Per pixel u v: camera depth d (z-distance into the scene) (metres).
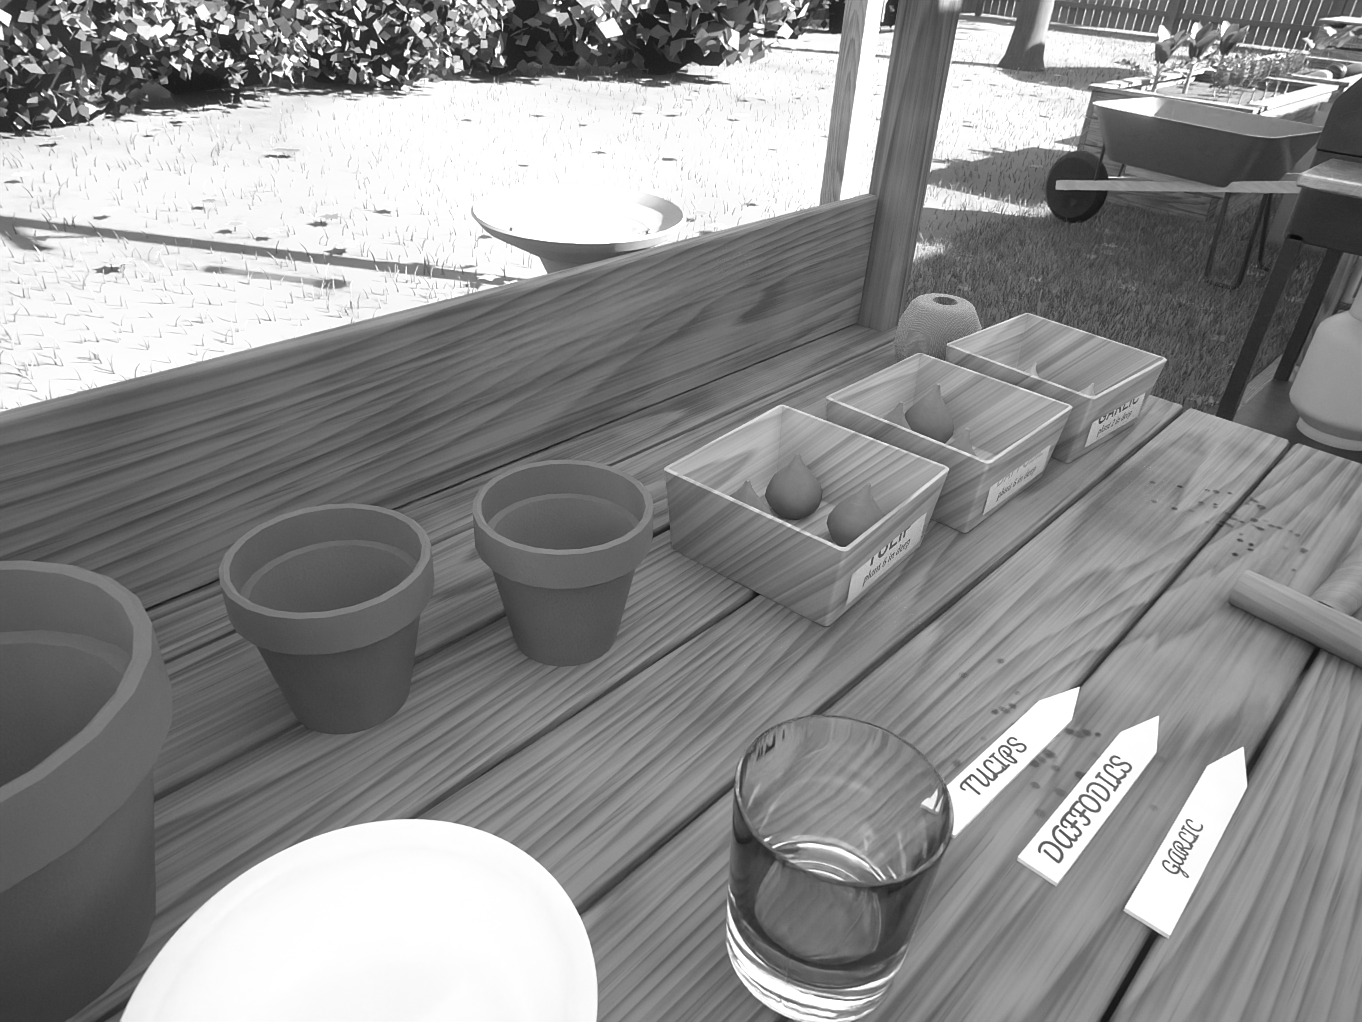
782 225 0.877
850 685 0.556
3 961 0.322
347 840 0.385
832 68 10.159
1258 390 3.276
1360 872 0.456
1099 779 0.495
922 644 0.585
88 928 0.346
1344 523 0.739
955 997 0.391
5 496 0.487
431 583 0.483
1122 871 0.449
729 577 0.630
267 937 0.367
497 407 0.709
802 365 0.946
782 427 0.719
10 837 0.288
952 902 0.430
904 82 0.917
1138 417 0.885
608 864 0.437
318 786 0.466
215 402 0.548
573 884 0.427
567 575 0.492
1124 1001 0.396
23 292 3.384
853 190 3.379
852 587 0.589
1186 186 4.312
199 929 0.348
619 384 0.800
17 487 0.489
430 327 0.636
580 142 6.070
